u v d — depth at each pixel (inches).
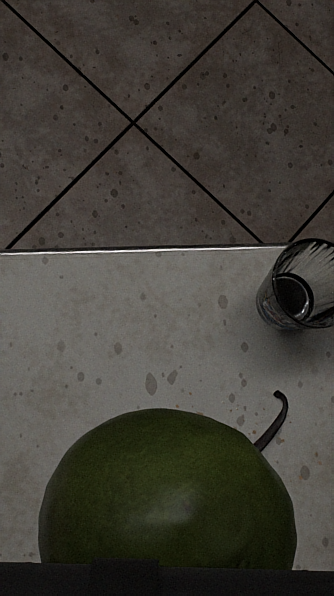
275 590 6.59
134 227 61.23
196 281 24.11
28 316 23.10
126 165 61.89
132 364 23.40
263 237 62.88
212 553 9.90
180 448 10.33
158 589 6.55
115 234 60.89
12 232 59.58
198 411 23.51
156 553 9.79
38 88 61.65
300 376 24.20
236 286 24.30
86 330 23.32
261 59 65.22
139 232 61.24
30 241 59.71
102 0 63.67
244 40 65.23
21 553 22.07
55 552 10.50
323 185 64.43
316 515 23.63
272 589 6.60
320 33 66.51
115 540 9.91
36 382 22.85
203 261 24.25
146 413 10.99
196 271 24.16
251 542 10.13
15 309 23.07
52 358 23.03
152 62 63.58
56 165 60.95
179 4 64.75
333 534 23.63
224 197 62.85
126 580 6.56
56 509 10.57
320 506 23.69
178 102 63.42
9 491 22.27
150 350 23.55
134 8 64.03
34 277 23.30
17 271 23.25
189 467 10.16
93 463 10.48
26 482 22.38
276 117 64.65
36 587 6.53
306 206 63.90
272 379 24.04
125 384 23.27
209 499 10.01
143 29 63.89
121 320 23.54
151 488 10.01
